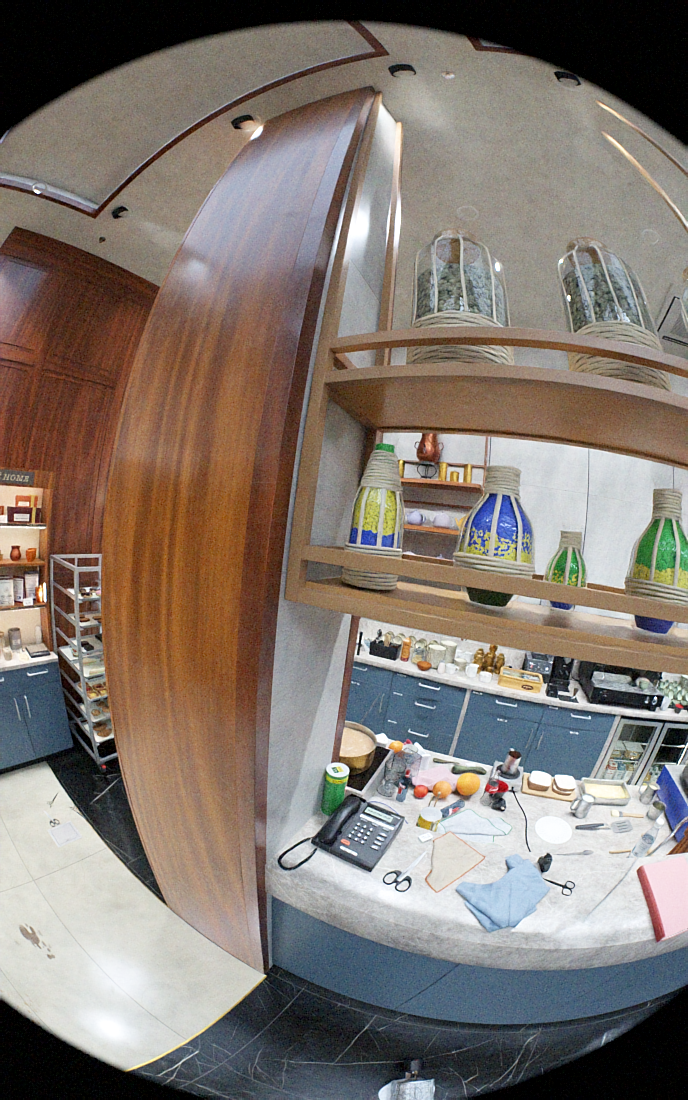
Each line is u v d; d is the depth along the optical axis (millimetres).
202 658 613
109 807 1566
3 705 1403
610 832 745
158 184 952
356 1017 476
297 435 543
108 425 2276
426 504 3096
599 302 346
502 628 429
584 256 380
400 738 2640
